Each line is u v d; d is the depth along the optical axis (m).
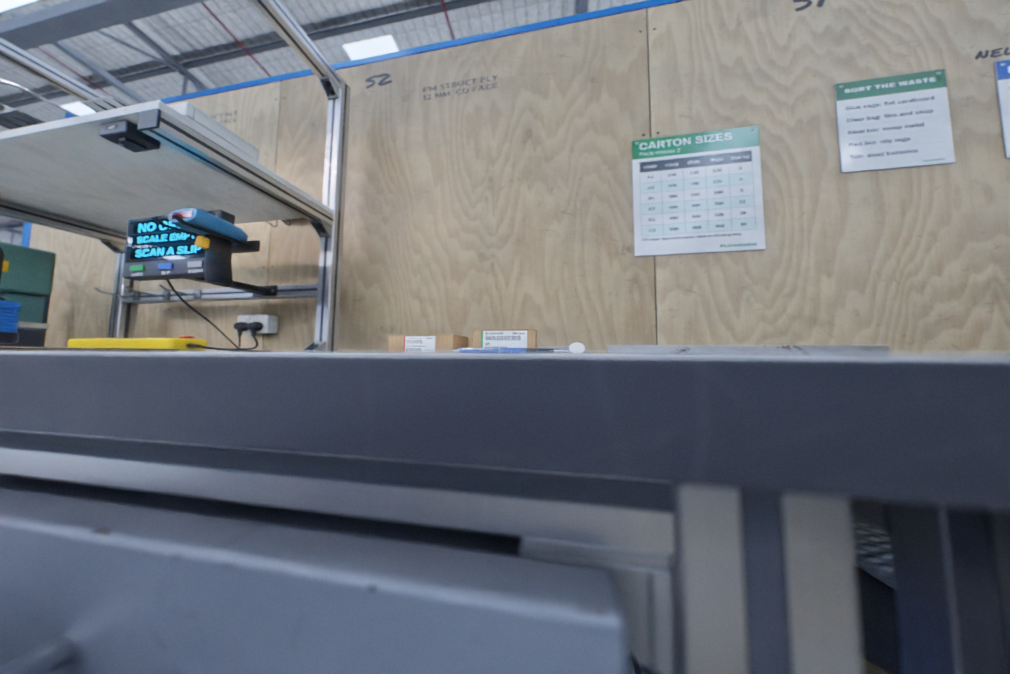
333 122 0.843
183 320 1.046
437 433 0.060
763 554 0.074
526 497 0.085
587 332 0.785
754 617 0.073
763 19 0.763
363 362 0.064
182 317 1.048
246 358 0.070
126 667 0.084
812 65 0.733
